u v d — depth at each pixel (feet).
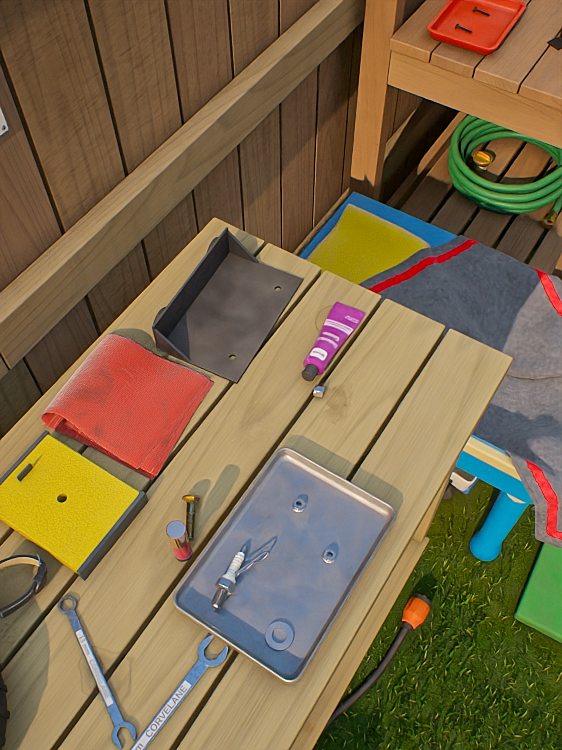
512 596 5.621
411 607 5.437
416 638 5.461
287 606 2.812
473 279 5.098
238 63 4.104
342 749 5.064
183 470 3.141
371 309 3.605
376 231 5.200
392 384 3.365
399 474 3.118
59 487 3.018
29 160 3.085
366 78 5.061
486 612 5.558
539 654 5.389
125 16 3.183
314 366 3.321
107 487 3.016
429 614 5.555
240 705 2.632
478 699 5.228
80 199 3.478
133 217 3.684
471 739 5.070
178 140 3.831
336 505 3.035
